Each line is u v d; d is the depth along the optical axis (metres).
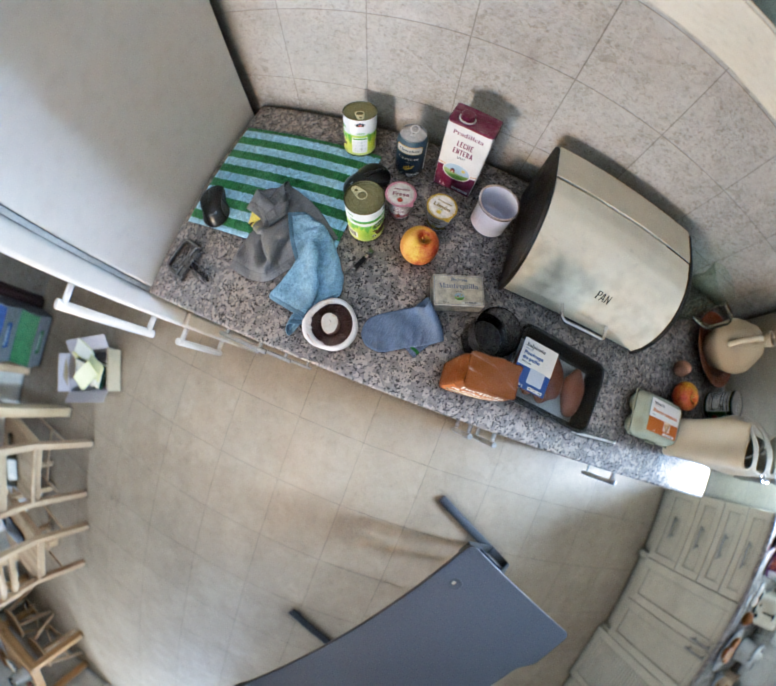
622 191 0.470
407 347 0.593
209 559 1.308
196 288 0.594
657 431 0.524
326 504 1.390
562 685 1.230
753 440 0.352
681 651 0.668
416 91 0.540
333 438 1.436
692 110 0.279
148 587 1.239
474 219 0.616
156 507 1.328
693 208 0.461
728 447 0.393
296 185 0.631
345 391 1.468
